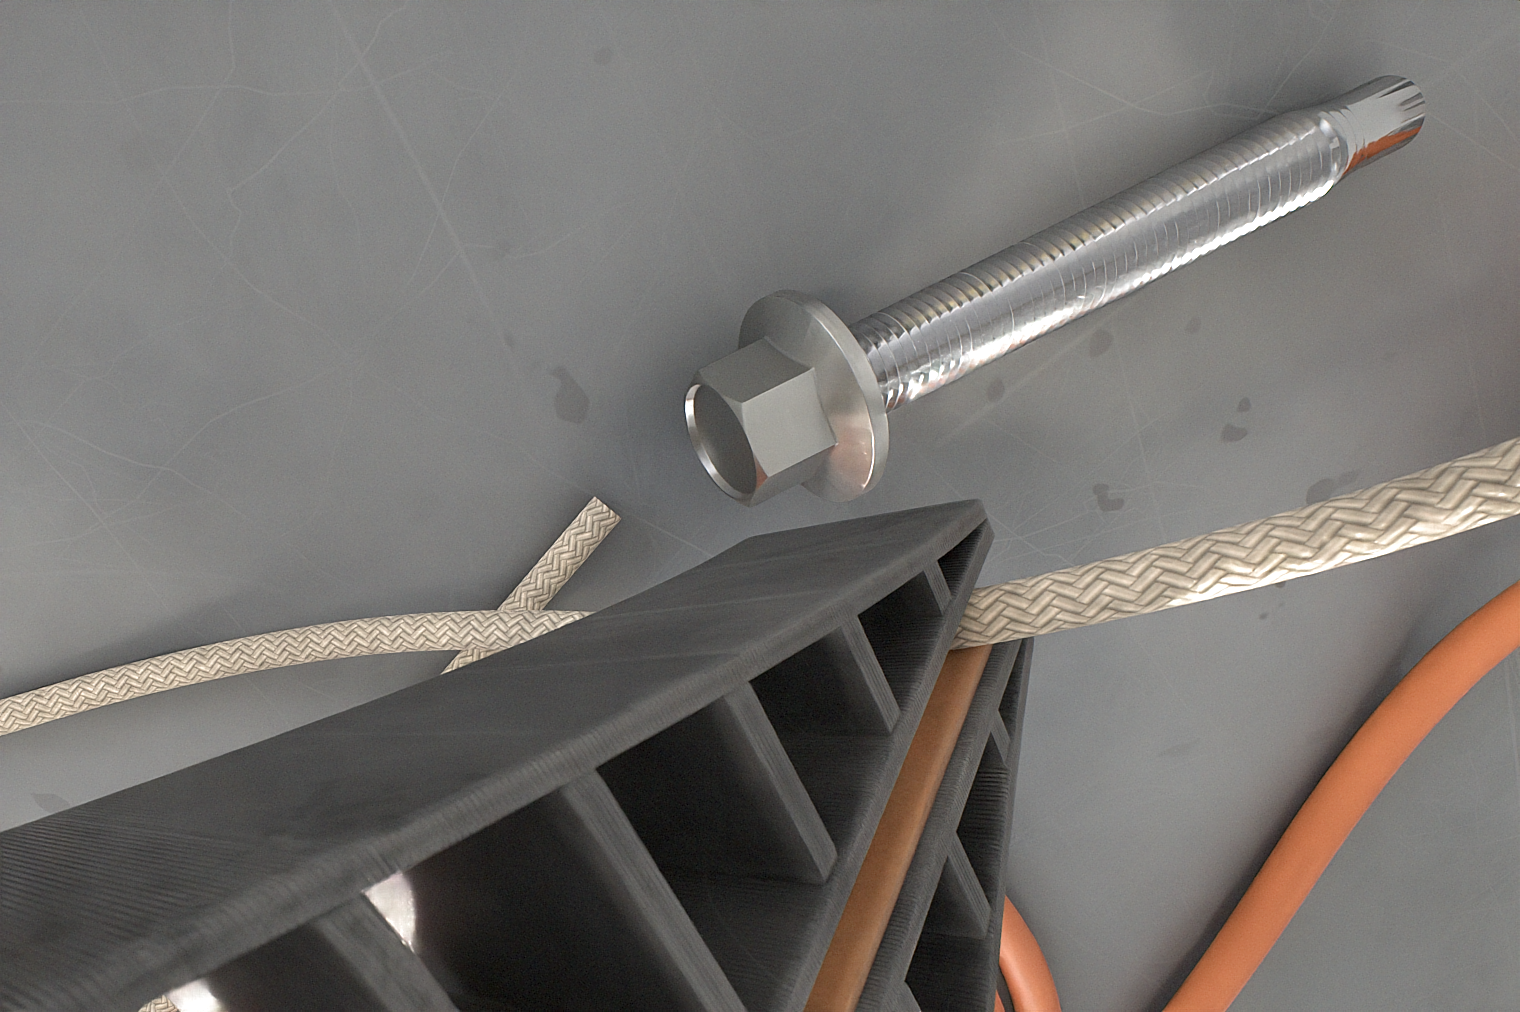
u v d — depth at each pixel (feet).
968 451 0.488
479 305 0.440
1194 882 0.610
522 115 0.413
